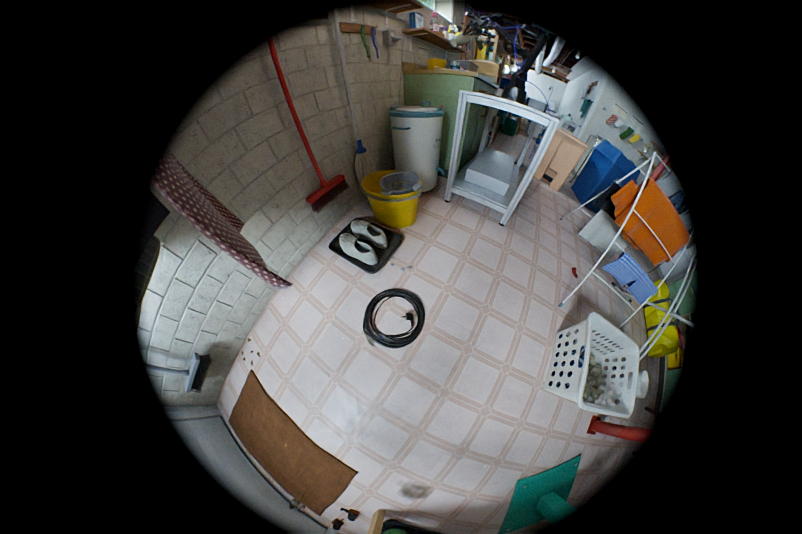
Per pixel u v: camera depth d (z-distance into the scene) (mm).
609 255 737
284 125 363
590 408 264
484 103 423
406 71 540
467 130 822
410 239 917
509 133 2340
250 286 591
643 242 327
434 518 241
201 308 343
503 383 570
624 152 681
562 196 1275
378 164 1021
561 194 1295
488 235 937
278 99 258
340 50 222
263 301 701
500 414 505
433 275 813
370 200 825
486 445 440
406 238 921
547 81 1474
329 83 357
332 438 454
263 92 189
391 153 1055
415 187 705
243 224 410
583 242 957
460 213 1024
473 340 666
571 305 716
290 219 672
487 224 982
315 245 917
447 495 320
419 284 791
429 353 647
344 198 942
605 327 419
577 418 415
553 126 346
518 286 780
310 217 785
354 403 542
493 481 336
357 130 640
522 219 1025
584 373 333
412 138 710
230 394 454
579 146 764
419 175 948
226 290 461
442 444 459
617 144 697
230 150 241
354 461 408
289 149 456
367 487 340
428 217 1001
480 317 713
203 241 298
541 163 1228
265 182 450
